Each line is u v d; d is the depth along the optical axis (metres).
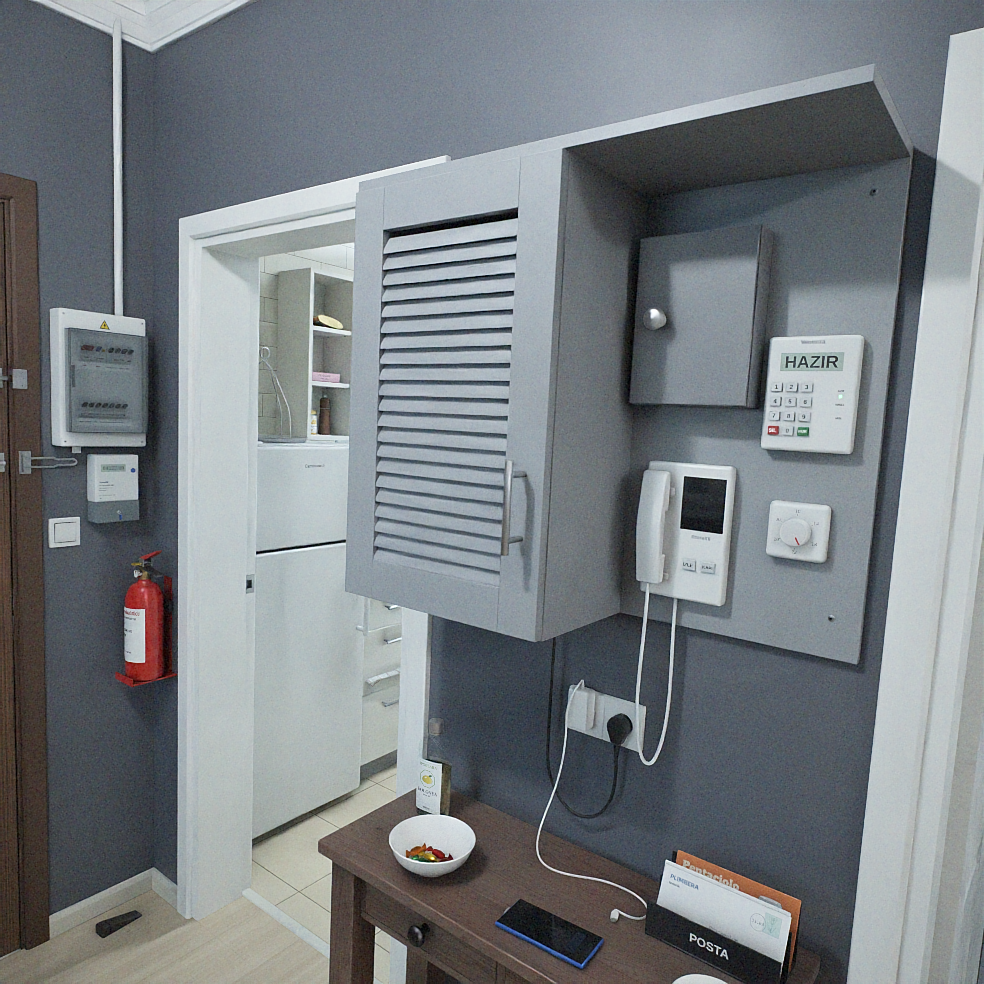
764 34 1.095
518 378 1.065
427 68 1.498
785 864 1.145
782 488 1.100
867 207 1.010
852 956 1.077
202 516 2.119
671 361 1.132
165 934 2.185
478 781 1.521
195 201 2.035
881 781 1.040
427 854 1.274
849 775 1.080
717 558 1.141
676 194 1.175
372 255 1.233
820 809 1.108
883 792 1.039
